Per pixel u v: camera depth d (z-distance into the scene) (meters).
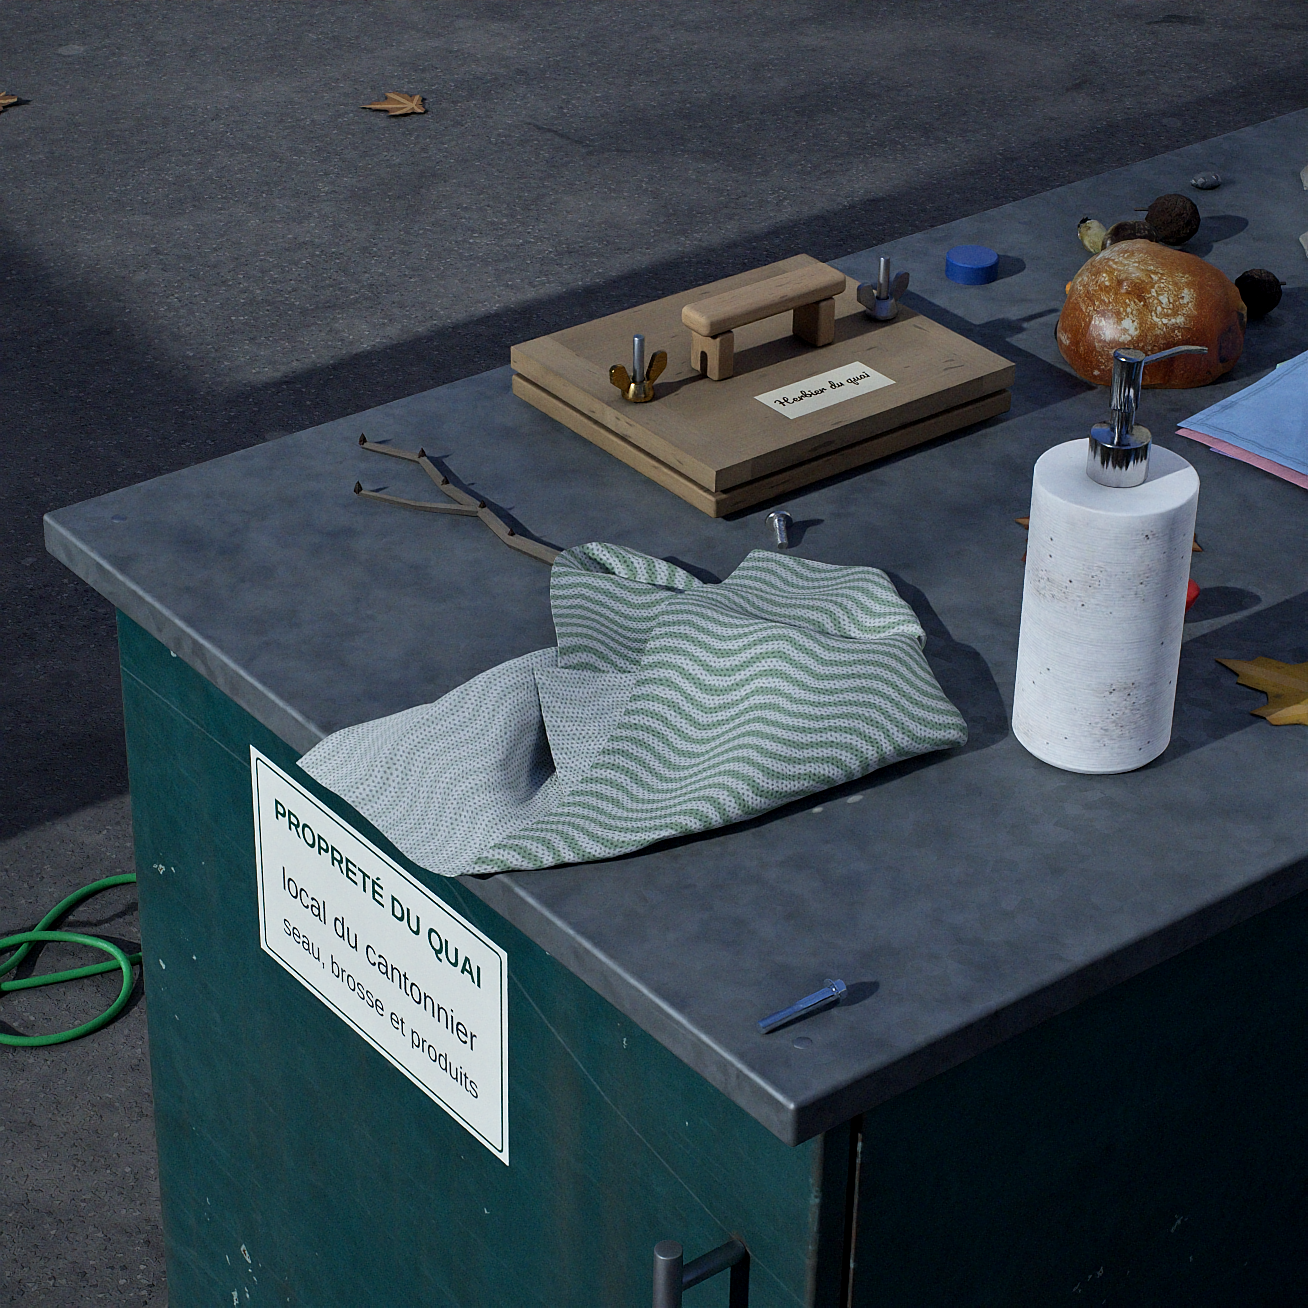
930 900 1.383
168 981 1.777
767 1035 1.303
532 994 1.461
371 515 1.654
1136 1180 1.469
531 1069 1.483
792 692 1.468
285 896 1.628
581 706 1.472
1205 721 1.505
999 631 1.569
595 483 1.686
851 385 1.714
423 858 1.411
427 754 1.447
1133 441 1.405
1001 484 1.693
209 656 1.548
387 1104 1.611
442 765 1.440
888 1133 1.335
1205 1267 1.539
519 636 1.557
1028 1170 1.411
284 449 1.712
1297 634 1.572
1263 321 1.863
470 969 1.499
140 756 1.715
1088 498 1.404
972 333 1.843
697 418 1.680
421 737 1.451
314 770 1.468
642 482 1.688
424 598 1.586
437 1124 1.575
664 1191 1.422
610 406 1.690
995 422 1.752
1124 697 1.441
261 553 1.619
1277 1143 1.532
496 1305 1.585
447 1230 1.602
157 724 1.686
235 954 1.698
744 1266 1.388
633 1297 1.474
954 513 1.667
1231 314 1.785
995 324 1.853
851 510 1.667
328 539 1.632
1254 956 1.451
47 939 2.678
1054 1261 1.455
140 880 1.765
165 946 1.765
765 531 1.647
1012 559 1.628
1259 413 1.757
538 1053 1.473
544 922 1.375
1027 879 1.397
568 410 1.722
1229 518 1.667
